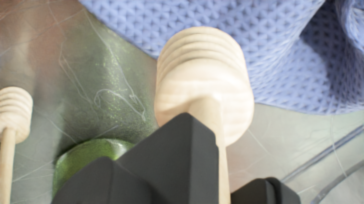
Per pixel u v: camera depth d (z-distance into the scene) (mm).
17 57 399
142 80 415
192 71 155
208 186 107
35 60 401
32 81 409
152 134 121
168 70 162
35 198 459
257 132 445
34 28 389
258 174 465
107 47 401
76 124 429
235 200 126
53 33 392
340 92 418
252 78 394
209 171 110
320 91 426
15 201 459
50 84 411
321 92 426
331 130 450
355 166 476
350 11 340
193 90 156
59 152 440
